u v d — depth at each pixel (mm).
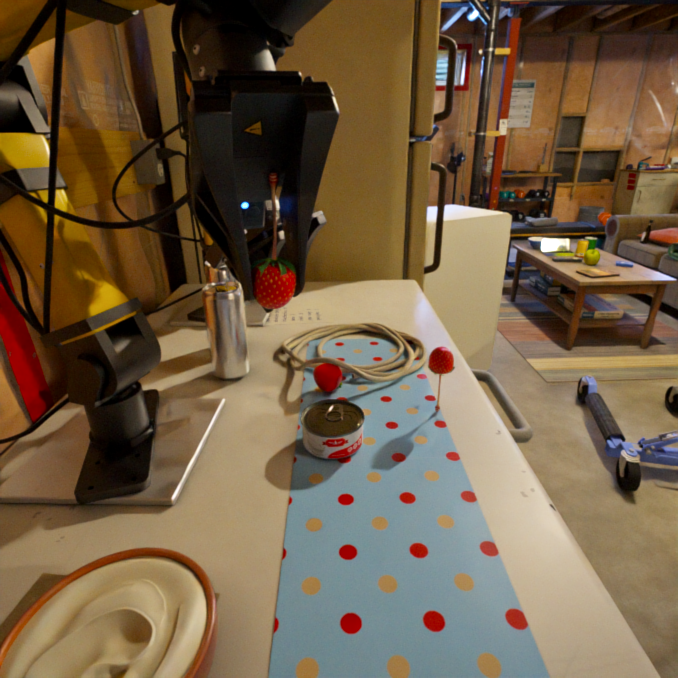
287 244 325
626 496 1598
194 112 226
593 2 3463
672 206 6381
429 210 2215
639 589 1268
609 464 1756
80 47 916
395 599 348
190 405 598
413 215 1223
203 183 289
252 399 627
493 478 472
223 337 640
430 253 1951
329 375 615
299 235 294
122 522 425
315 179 281
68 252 426
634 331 2944
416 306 969
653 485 1646
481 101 3599
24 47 318
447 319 2152
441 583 360
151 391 614
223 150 248
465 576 365
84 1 311
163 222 1315
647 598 1243
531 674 298
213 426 568
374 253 1264
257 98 242
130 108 1108
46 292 416
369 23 1041
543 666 302
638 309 3337
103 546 400
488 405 603
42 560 387
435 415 581
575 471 1722
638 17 5390
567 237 4202
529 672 299
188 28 287
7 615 342
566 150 6048
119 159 1005
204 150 244
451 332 2199
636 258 3449
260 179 310
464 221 1985
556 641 318
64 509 442
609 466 1745
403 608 341
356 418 519
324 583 362
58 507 444
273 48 304
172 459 495
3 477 486
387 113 1118
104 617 285
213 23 277
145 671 251
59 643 271
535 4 3487
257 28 291
